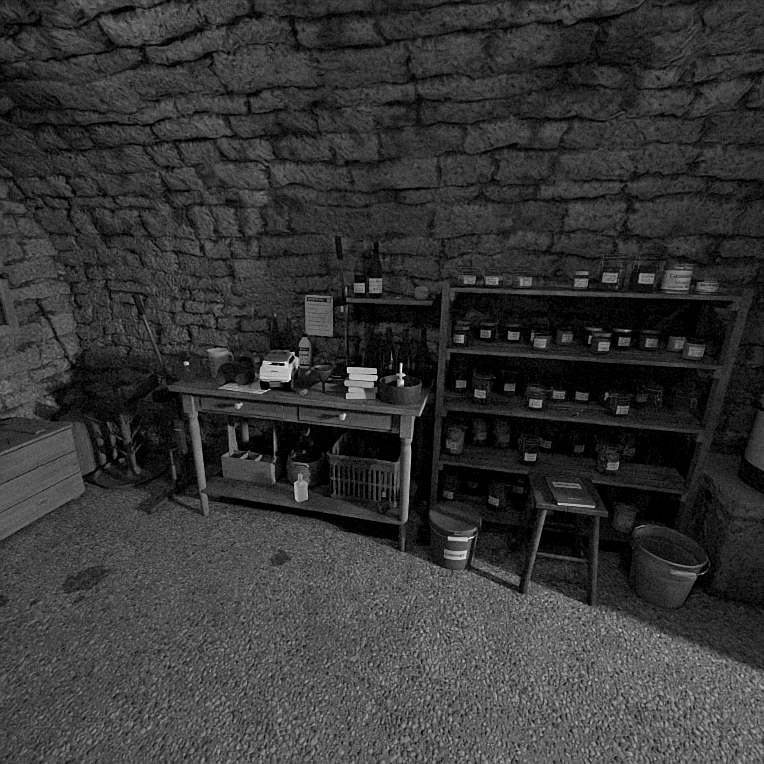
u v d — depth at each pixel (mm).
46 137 2071
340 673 1467
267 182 2077
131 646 1557
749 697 1405
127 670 1467
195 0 1344
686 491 1848
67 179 2323
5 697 1372
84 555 2024
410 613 1719
